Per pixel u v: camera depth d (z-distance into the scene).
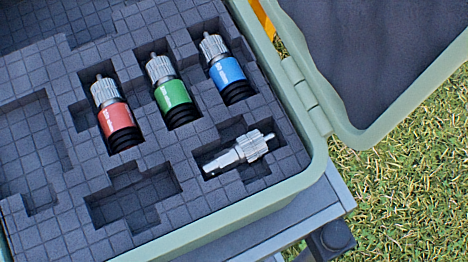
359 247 0.972
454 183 1.056
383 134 0.302
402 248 1.005
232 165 0.350
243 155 0.347
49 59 0.366
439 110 1.117
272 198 0.329
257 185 0.336
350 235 0.403
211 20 0.384
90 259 0.316
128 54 0.369
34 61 0.365
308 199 0.420
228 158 0.347
